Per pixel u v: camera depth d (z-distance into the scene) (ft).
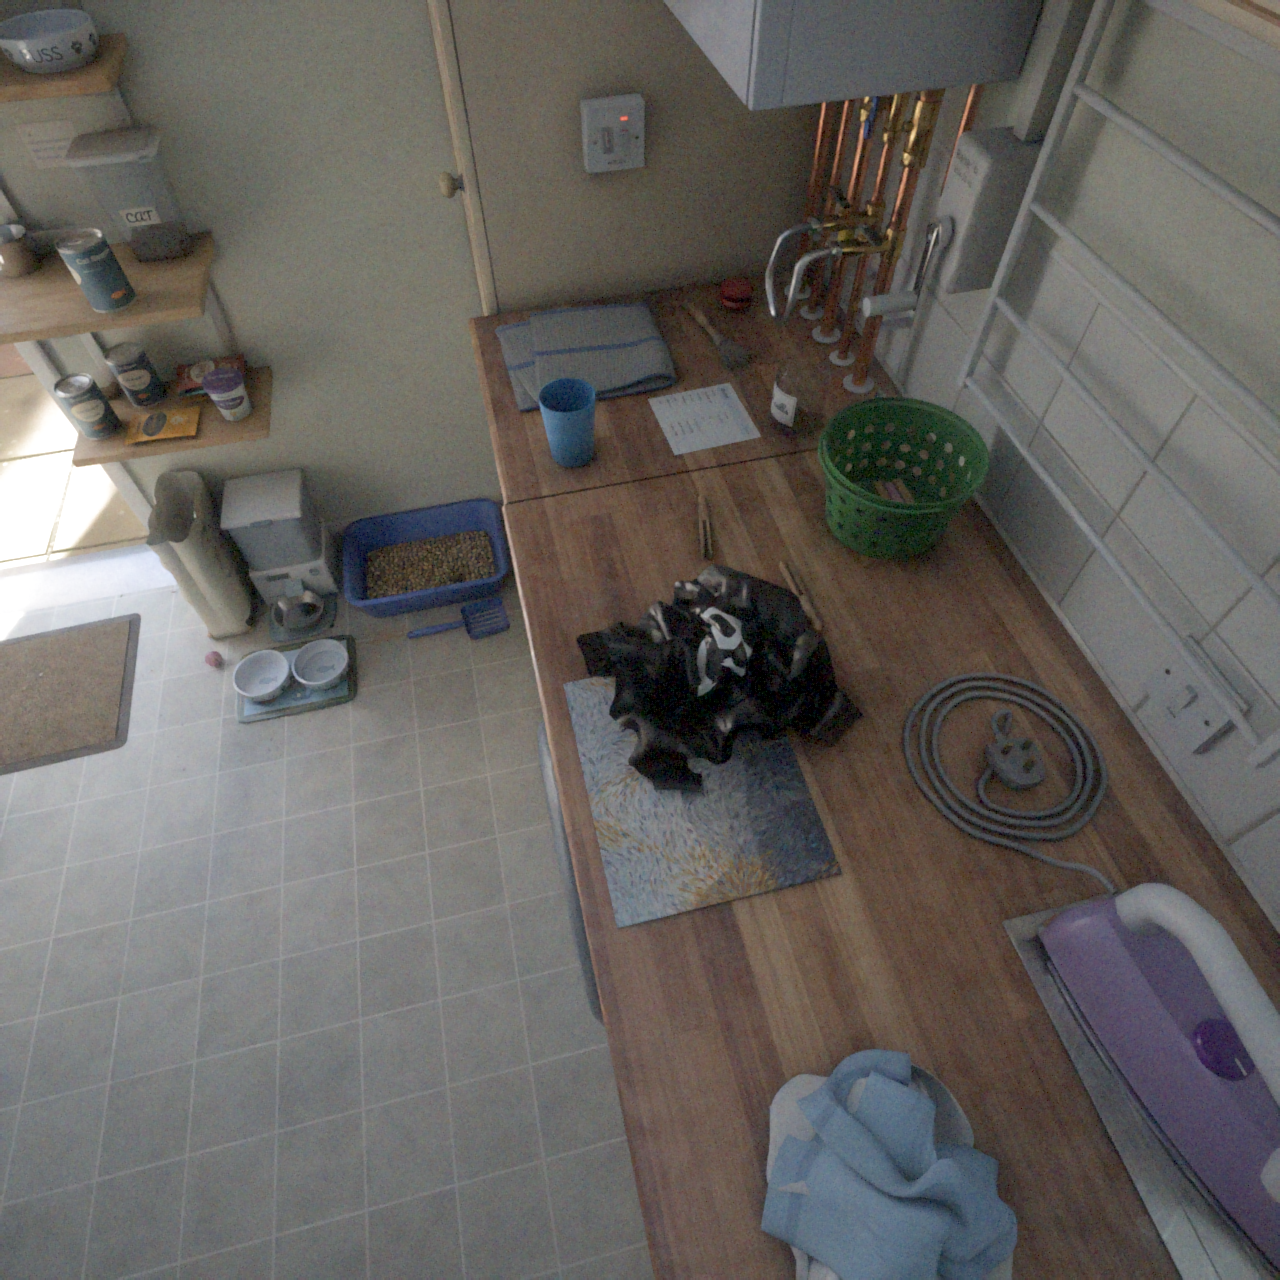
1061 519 3.024
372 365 6.111
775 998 2.324
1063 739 2.808
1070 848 2.575
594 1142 4.652
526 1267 4.319
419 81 4.755
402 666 6.656
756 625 3.014
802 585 3.187
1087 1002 2.213
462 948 5.308
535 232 4.129
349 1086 4.841
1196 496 2.416
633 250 4.327
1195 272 2.272
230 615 6.639
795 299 3.475
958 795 2.668
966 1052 2.233
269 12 4.349
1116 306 2.568
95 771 6.125
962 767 2.750
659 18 3.524
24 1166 4.626
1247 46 1.933
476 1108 4.762
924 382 3.767
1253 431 2.194
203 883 5.595
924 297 3.629
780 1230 1.954
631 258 4.359
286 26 4.412
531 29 3.447
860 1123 1.989
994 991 2.326
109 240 5.032
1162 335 2.421
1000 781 2.717
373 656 6.721
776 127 4.000
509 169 3.864
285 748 6.217
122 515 7.763
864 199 3.976
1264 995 1.863
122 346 5.439
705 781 2.724
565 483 3.614
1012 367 3.129
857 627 3.110
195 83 4.515
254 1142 4.678
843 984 2.343
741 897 2.490
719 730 2.646
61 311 4.564
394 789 5.997
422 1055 4.935
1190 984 2.081
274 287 5.490
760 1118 2.148
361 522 7.201
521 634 6.833
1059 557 3.077
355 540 7.226
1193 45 2.146
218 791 6.010
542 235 4.150
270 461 6.566
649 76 3.692
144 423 5.442
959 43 2.646
